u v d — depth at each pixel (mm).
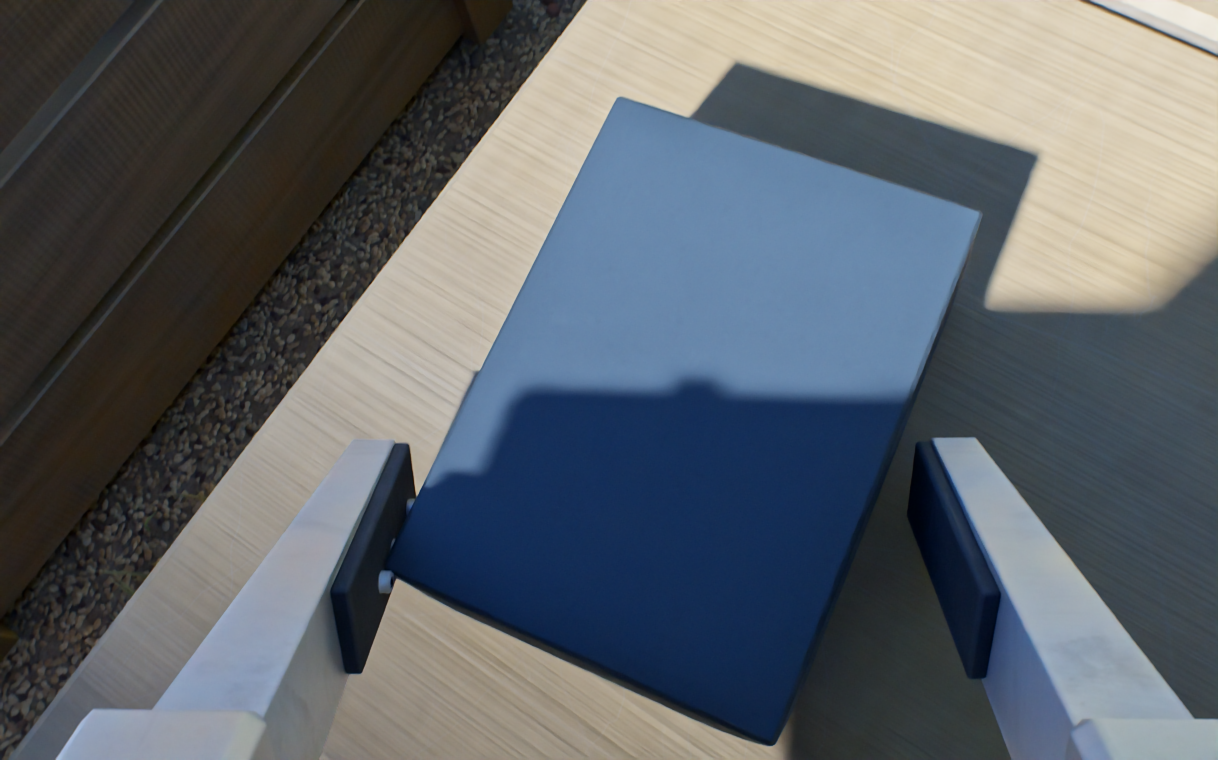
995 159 161
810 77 169
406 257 168
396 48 1048
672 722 142
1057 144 160
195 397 1055
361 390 162
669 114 141
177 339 998
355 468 133
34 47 714
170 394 1033
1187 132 158
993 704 112
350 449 138
